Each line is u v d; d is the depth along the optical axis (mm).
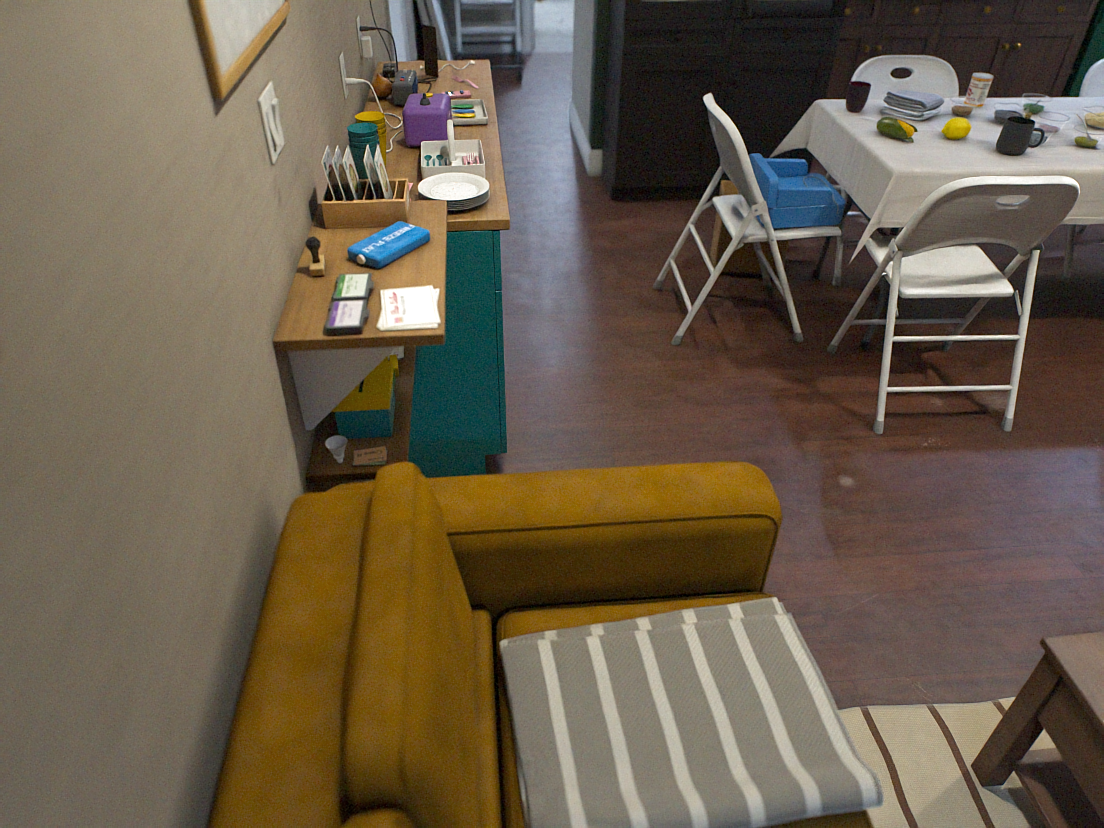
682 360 2993
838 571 2180
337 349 1497
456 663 1192
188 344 993
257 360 1291
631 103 3824
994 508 2379
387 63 2947
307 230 1721
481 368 2205
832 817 1217
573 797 1204
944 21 4514
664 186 4173
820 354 3032
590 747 1278
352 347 1409
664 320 3221
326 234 1724
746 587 1607
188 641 944
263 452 1298
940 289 2569
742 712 1329
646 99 3827
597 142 4351
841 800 1195
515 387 2848
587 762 1257
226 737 1056
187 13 1050
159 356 902
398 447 1655
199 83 1082
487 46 6467
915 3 4447
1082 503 2399
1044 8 4528
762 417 2720
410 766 892
